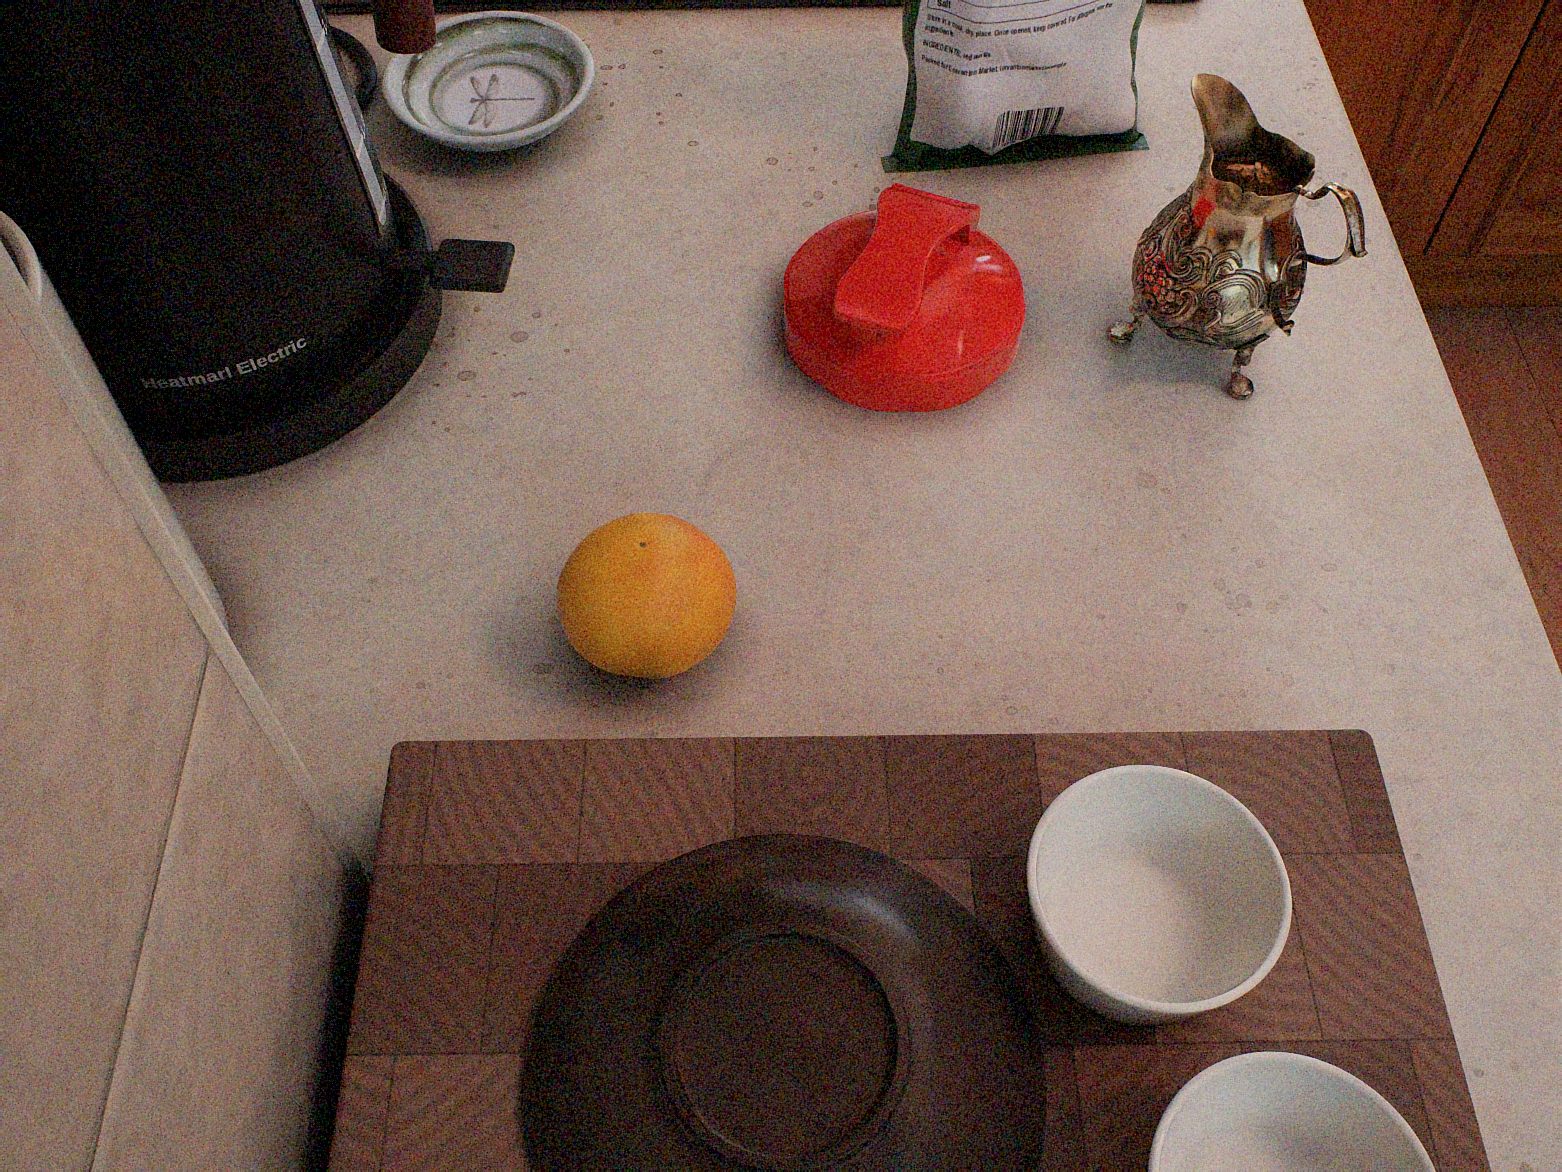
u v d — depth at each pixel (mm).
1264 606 526
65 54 424
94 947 271
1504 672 510
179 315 504
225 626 509
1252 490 556
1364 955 410
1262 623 522
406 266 567
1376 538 543
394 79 662
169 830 310
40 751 252
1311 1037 397
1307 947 411
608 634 469
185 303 501
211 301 504
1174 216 549
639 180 655
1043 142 668
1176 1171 369
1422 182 1623
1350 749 447
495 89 678
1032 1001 402
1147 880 417
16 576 245
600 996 381
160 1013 300
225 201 481
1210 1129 374
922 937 388
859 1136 350
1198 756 445
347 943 436
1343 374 590
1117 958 404
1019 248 631
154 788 300
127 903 286
